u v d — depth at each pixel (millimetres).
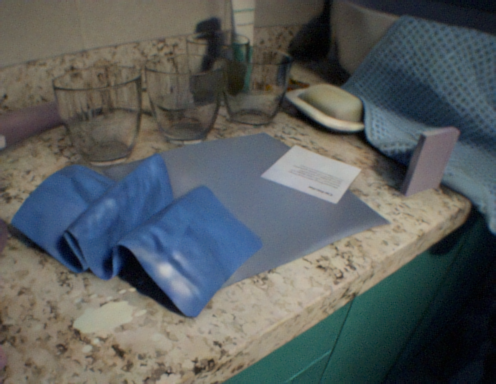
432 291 671
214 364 238
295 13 691
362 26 490
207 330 253
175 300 251
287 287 282
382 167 417
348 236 326
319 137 462
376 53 483
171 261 255
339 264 301
